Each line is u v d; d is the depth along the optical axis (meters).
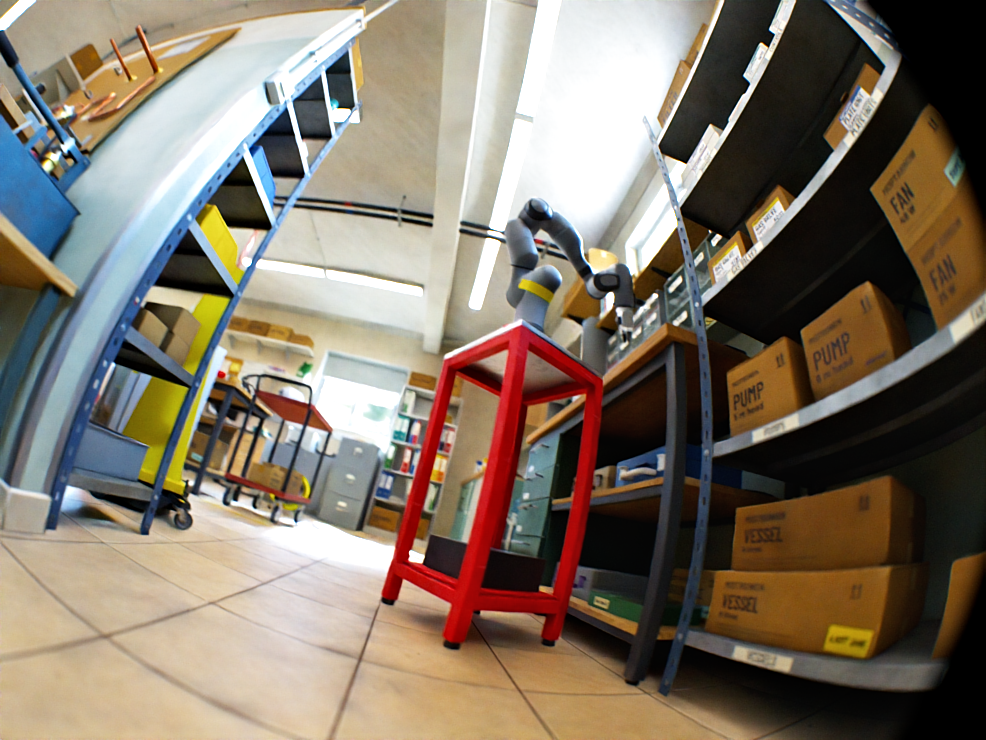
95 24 1.278
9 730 0.084
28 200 0.420
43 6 0.824
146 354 0.794
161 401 1.168
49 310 0.462
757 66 0.368
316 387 5.326
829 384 0.341
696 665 0.633
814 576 0.276
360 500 4.068
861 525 0.220
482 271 3.605
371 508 4.399
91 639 0.284
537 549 1.395
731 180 0.697
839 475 0.496
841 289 0.448
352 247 3.893
